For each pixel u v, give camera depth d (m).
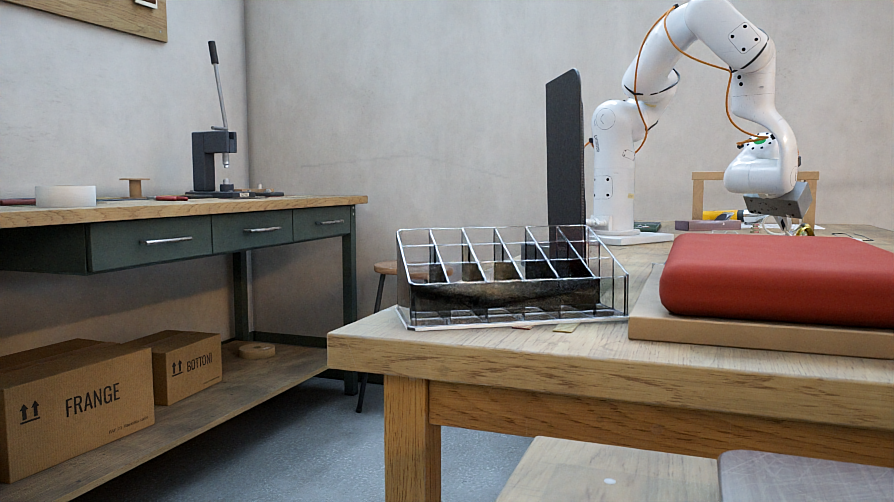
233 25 3.120
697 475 0.418
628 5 2.585
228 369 2.655
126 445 1.892
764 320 0.582
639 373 0.535
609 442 0.597
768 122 1.377
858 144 2.363
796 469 0.370
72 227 1.653
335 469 2.202
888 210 2.350
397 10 2.916
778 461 0.381
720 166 2.525
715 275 0.578
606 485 0.404
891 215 2.348
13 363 1.857
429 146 2.924
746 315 0.576
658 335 0.595
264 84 3.185
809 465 0.375
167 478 2.135
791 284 0.557
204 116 2.957
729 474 0.364
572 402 0.605
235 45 3.138
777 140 1.371
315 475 2.157
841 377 0.488
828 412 0.490
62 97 2.295
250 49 3.194
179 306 2.853
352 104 3.034
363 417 2.686
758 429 0.552
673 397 0.528
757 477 0.360
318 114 3.099
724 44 1.337
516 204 2.813
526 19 2.726
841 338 0.545
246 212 2.203
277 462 2.257
